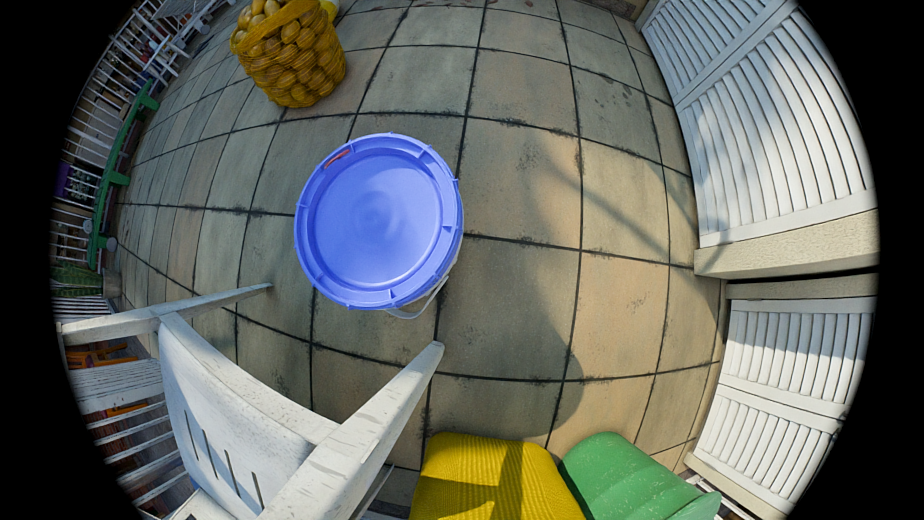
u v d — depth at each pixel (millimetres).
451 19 749
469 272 622
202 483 134
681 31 487
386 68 708
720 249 502
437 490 328
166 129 733
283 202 645
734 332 525
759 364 365
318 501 109
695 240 636
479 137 668
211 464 150
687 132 631
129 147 767
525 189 649
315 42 476
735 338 512
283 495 97
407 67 707
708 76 442
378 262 384
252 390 201
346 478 148
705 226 578
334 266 383
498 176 653
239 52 327
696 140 593
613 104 696
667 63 649
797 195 199
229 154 675
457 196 369
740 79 303
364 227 390
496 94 690
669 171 666
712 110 480
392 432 251
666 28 566
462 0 774
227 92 730
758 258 344
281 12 298
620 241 633
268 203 646
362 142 386
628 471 343
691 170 658
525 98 689
